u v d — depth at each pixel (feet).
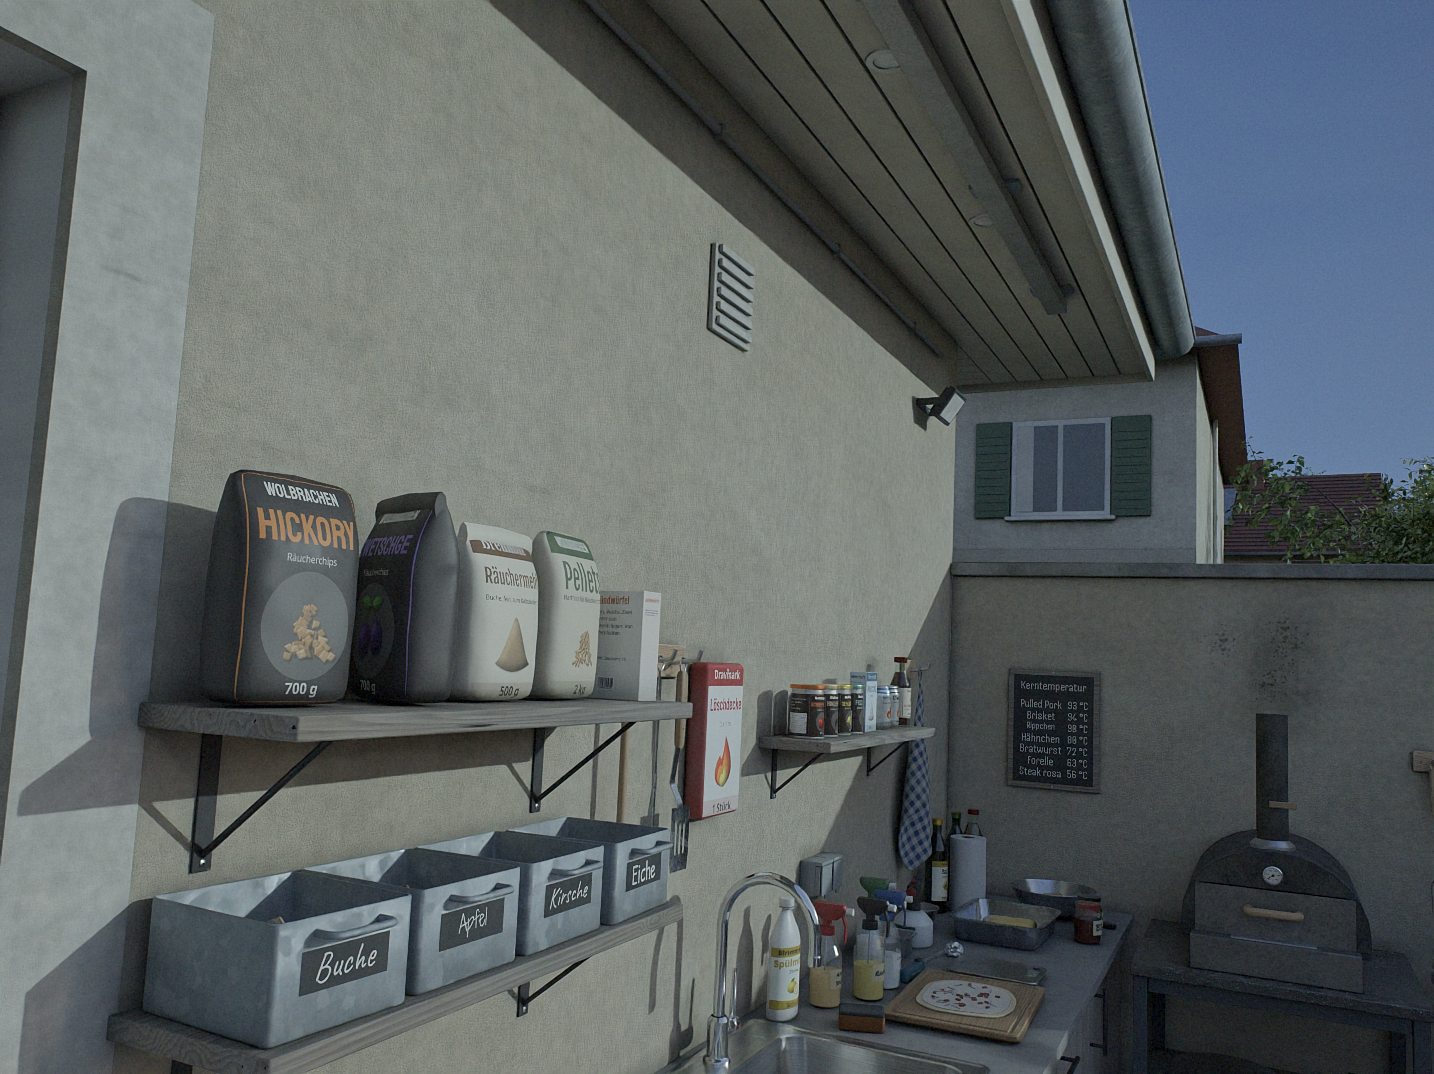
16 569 3.348
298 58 4.240
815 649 9.076
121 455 3.570
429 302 4.898
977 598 12.871
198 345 3.835
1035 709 12.402
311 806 4.278
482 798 5.211
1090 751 12.094
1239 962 9.551
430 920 3.897
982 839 11.415
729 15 6.714
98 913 3.492
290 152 4.203
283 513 3.635
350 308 4.474
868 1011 7.590
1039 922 10.812
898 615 11.134
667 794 6.820
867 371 10.303
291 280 4.203
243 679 3.491
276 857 4.126
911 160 8.528
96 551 3.492
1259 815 10.001
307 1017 3.401
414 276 4.812
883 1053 7.178
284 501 3.665
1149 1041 11.557
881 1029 7.531
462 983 4.014
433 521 4.105
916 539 11.723
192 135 3.813
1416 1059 8.793
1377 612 11.083
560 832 5.675
